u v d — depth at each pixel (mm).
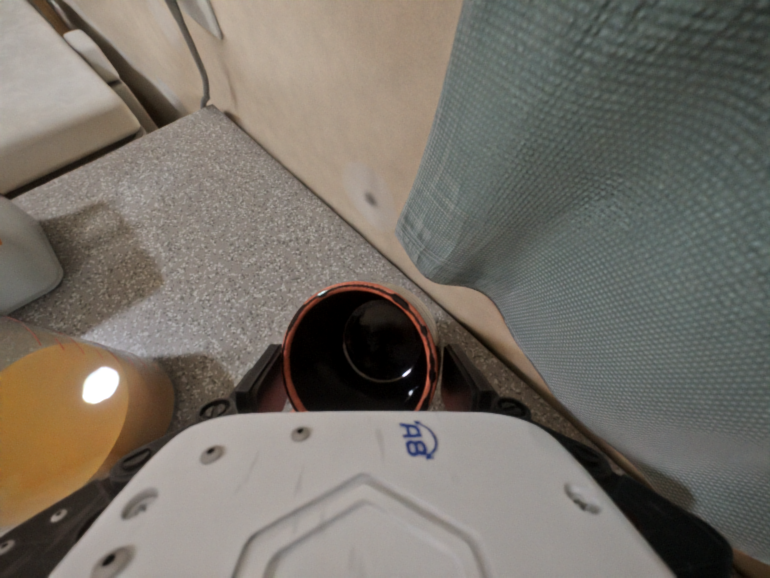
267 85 266
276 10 190
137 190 325
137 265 286
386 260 306
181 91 506
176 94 548
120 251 291
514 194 70
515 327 119
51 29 441
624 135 51
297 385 129
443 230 97
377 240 314
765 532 80
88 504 68
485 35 53
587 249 74
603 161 57
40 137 356
